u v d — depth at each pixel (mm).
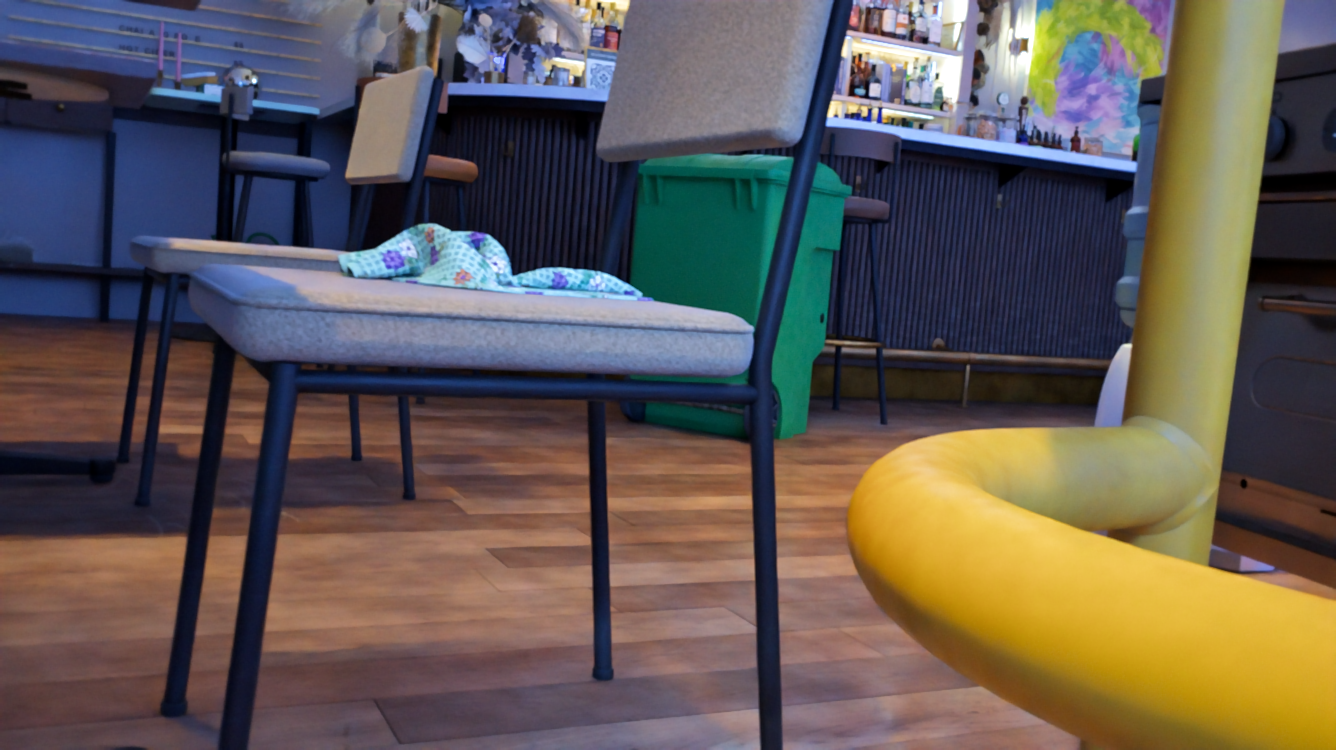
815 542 2278
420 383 916
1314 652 401
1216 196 946
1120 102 8334
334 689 1350
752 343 1029
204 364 4280
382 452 2844
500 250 1161
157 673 1354
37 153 5609
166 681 1244
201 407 3295
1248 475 1777
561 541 2123
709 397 1024
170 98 4922
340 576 1794
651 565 2007
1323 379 1698
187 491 2268
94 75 1979
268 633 1518
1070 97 8140
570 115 4532
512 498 2447
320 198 6175
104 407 3160
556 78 4869
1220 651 420
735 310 3452
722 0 1150
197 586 1235
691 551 2127
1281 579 2297
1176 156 962
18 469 2216
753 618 1754
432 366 923
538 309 945
